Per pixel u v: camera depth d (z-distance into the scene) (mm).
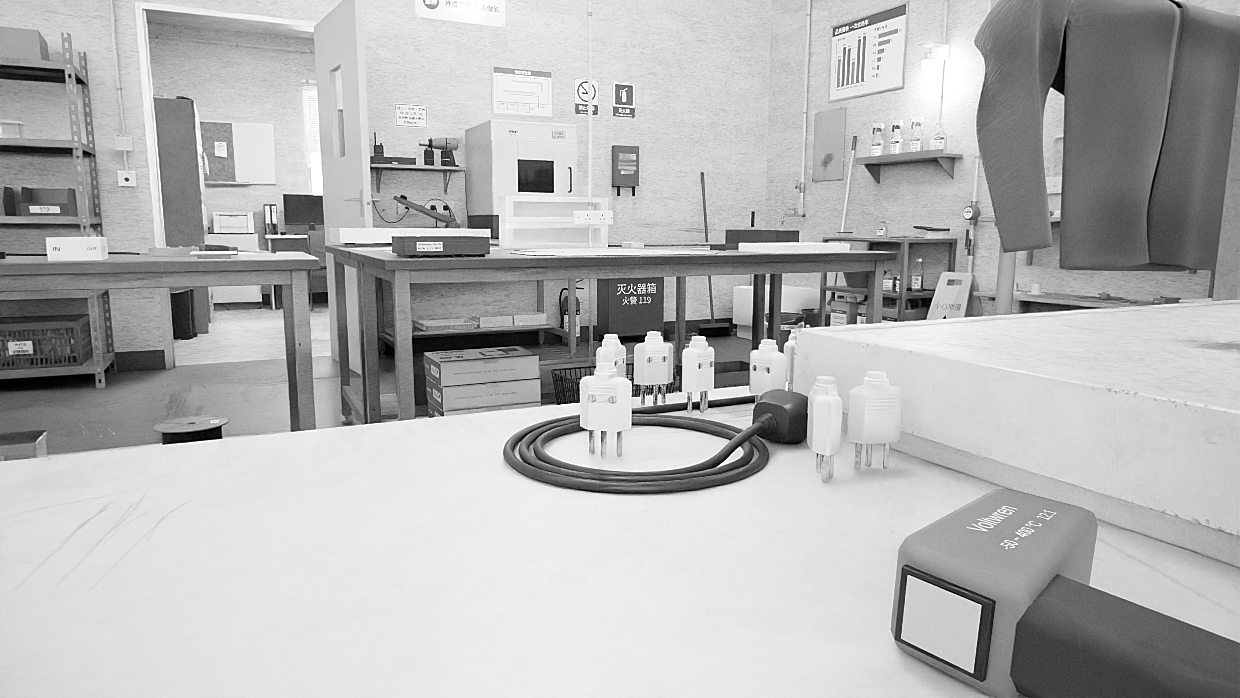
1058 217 3879
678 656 286
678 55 6018
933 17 4901
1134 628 234
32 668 278
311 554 373
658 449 550
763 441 571
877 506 440
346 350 3474
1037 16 1179
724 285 6484
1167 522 389
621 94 5855
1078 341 571
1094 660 232
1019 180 1187
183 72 7960
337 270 3413
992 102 1199
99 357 4214
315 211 8491
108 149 4529
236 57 8143
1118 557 374
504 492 460
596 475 471
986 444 462
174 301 5937
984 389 461
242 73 8186
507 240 3051
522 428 605
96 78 4460
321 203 8512
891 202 5305
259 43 8217
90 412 3703
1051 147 4255
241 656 285
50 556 370
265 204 8166
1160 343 563
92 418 3590
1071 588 258
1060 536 290
